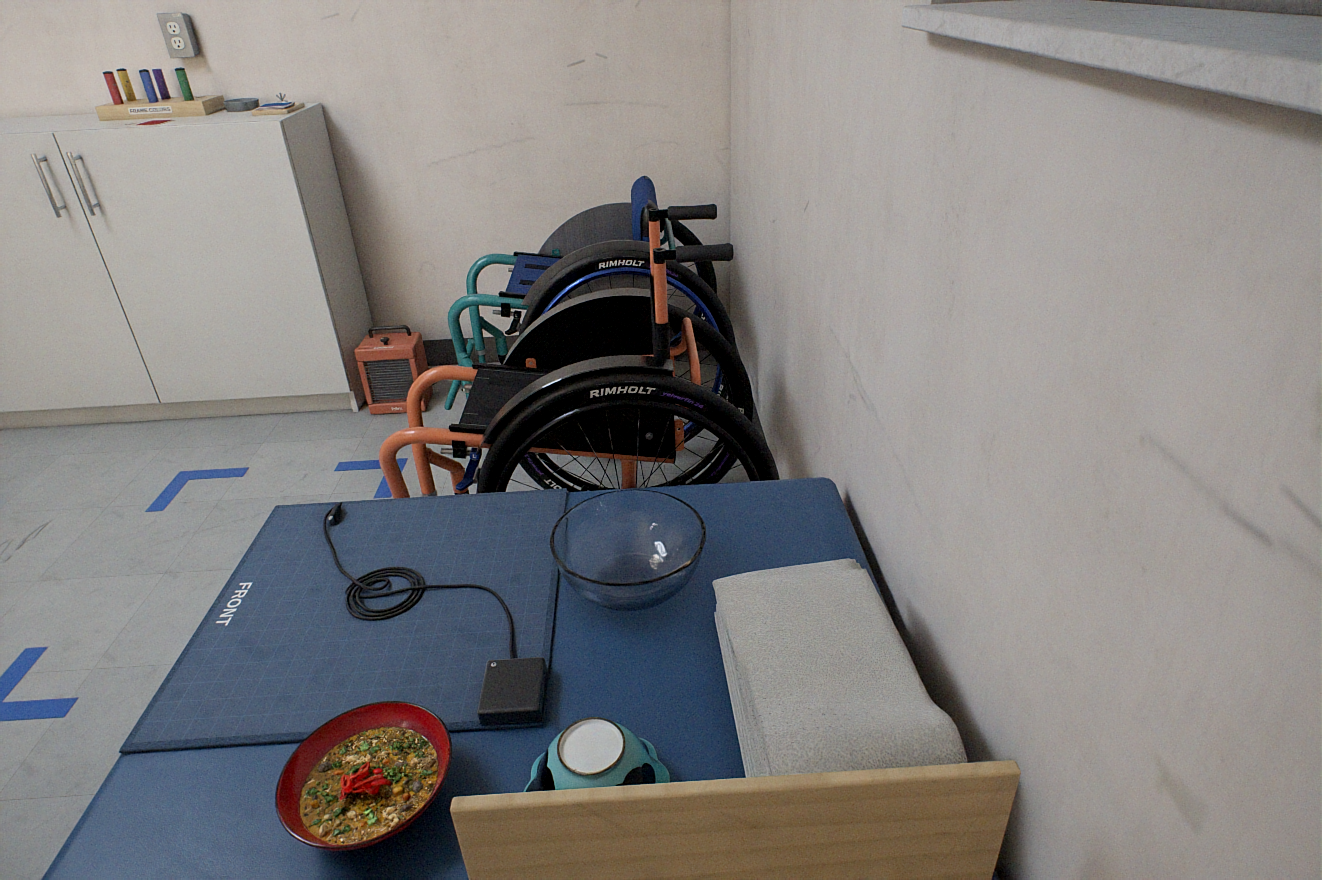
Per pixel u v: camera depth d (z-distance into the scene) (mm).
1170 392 488
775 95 1731
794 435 1739
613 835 576
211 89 2419
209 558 1976
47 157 2167
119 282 2345
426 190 2595
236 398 2547
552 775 766
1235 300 430
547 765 778
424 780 790
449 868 744
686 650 969
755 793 559
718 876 606
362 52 2388
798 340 1634
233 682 947
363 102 2456
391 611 1037
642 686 923
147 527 2101
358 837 740
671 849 587
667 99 2491
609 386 1430
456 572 1105
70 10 2301
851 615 875
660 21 2382
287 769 785
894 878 618
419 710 842
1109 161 536
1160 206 487
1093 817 604
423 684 932
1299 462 394
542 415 1452
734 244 2603
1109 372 550
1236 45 397
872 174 1066
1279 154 395
